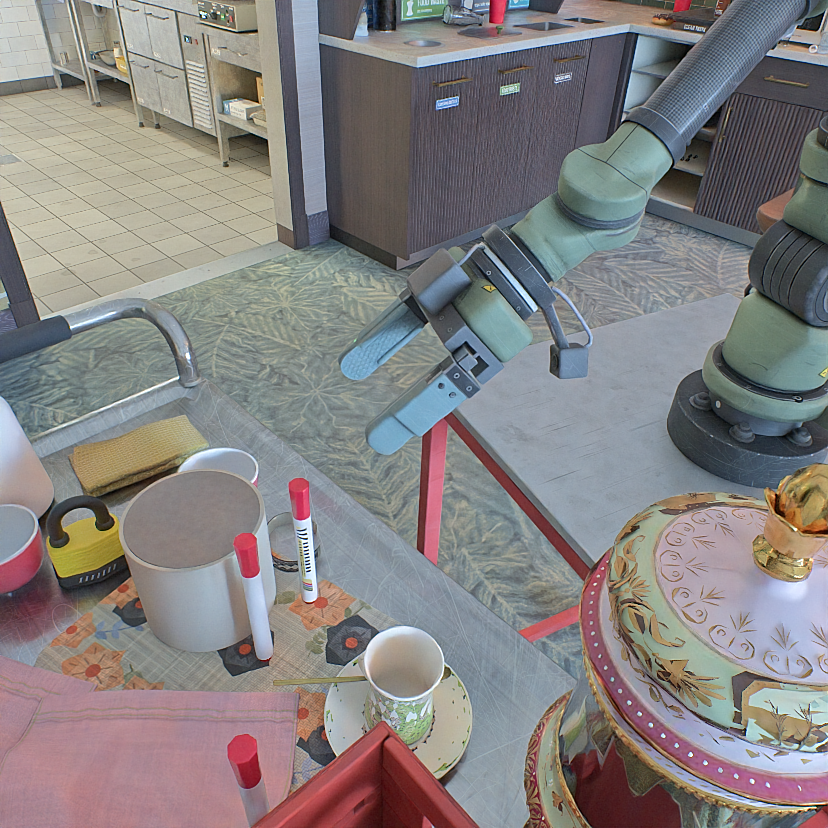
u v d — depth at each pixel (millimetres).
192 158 4329
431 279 464
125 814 446
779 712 211
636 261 3320
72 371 2452
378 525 660
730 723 216
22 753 452
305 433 2217
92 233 3390
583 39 3213
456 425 846
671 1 3765
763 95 3103
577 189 447
